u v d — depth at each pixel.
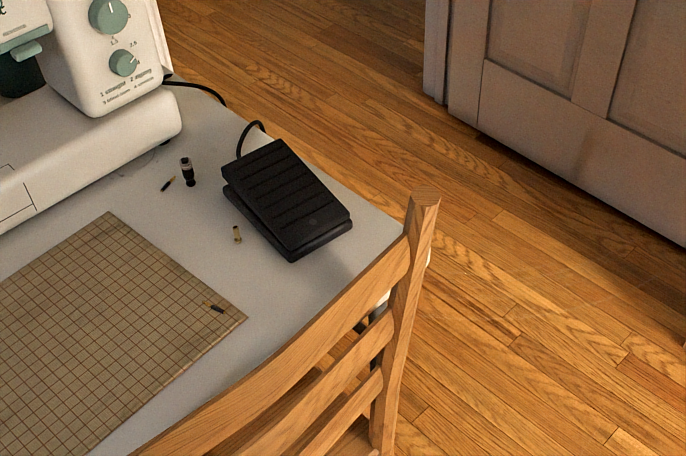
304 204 0.846
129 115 0.918
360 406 0.836
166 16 2.700
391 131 2.174
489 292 1.739
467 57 2.015
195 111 1.037
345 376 0.721
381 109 2.250
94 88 0.872
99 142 0.900
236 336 0.764
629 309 1.685
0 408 0.717
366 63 2.425
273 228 0.825
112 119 0.910
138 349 0.757
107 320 0.785
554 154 1.956
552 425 1.495
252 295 0.801
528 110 1.945
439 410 1.531
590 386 1.552
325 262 0.829
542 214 1.908
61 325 0.784
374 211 0.881
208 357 0.748
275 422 0.658
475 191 1.979
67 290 0.817
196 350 0.752
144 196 0.920
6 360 0.756
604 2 1.606
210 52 2.518
